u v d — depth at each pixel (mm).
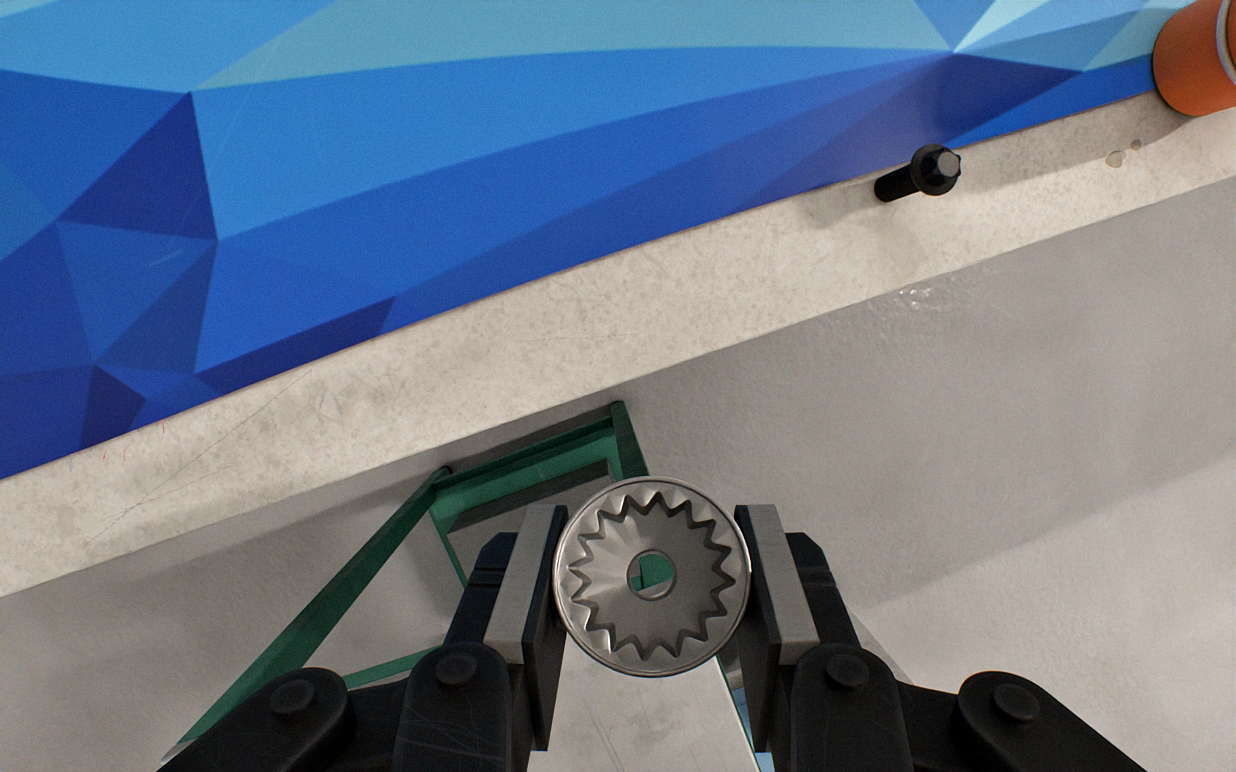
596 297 355
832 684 68
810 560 99
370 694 74
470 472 1000
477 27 327
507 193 341
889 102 346
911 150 351
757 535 99
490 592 93
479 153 337
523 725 78
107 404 342
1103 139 360
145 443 349
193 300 337
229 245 335
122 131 321
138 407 344
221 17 316
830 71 342
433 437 360
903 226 360
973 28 343
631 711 369
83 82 316
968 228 362
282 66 322
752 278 359
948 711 69
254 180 330
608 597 104
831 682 68
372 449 359
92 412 342
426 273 345
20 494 348
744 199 350
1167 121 361
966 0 340
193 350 341
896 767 58
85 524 354
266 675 449
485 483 986
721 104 341
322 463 358
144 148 323
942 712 69
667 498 95
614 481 949
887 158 351
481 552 103
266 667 454
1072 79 351
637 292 356
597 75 335
